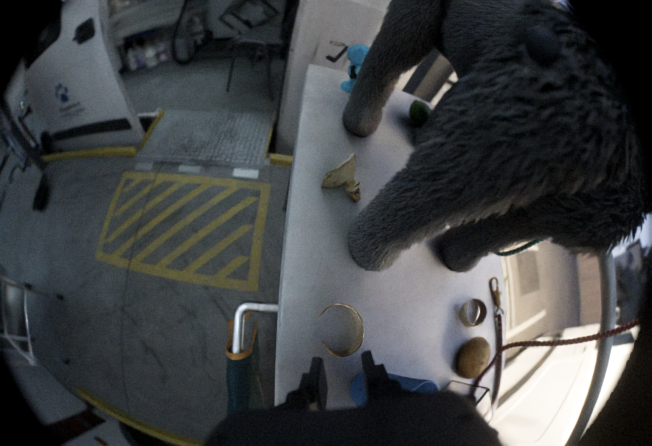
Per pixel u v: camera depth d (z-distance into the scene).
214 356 0.788
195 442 0.527
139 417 0.497
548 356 0.953
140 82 1.299
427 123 0.338
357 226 0.236
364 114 0.302
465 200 0.108
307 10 0.555
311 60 0.811
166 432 0.506
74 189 0.815
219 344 0.817
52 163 0.768
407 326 0.242
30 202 0.571
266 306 0.263
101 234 0.813
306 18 0.594
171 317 0.800
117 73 0.597
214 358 0.784
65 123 0.645
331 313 0.230
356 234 0.236
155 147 1.086
